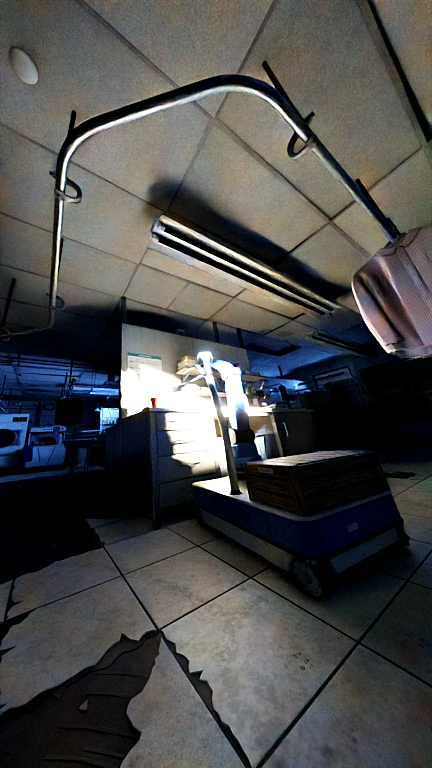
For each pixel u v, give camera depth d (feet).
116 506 5.909
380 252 3.913
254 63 3.486
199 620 1.953
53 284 4.536
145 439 4.926
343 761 1.060
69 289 8.004
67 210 5.342
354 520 2.459
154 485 4.362
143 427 5.105
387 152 4.766
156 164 4.604
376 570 2.436
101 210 5.415
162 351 8.623
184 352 9.206
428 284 3.356
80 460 20.564
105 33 3.132
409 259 3.574
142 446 5.029
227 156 4.603
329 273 8.237
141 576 2.674
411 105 4.085
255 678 1.452
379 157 4.842
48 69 3.350
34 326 10.189
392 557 2.650
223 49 3.306
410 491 5.140
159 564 2.906
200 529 3.929
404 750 1.079
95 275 7.428
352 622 1.811
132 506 5.793
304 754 1.093
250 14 3.059
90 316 9.828
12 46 3.143
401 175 5.217
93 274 7.377
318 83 3.721
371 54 3.490
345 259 7.643
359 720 1.203
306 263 7.693
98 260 6.872
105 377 18.413
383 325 3.762
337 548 2.233
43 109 3.739
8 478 15.029
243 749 1.127
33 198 5.041
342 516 2.409
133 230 5.996
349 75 3.667
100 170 4.643
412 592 2.079
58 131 4.014
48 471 17.913
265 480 2.751
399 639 1.636
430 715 1.200
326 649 1.606
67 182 3.098
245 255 7.193
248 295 9.235
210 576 2.566
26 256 6.511
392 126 4.352
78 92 3.586
